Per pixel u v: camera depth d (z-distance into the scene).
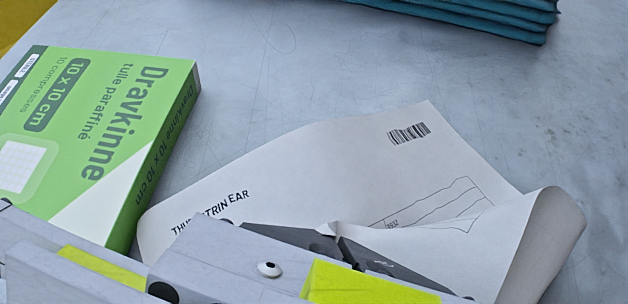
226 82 0.294
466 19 0.343
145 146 0.225
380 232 0.175
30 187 0.204
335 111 0.281
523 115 0.287
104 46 0.316
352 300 0.076
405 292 0.084
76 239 0.095
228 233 0.104
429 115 0.274
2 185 0.203
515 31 0.337
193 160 0.251
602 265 0.215
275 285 0.091
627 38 0.366
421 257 0.159
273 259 0.100
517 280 0.180
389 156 0.234
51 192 0.203
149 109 0.241
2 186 0.203
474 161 0.257
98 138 0.227
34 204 0.198
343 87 0.295
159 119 0.237
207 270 0.086
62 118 0.235
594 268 0.214
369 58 0.316
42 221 0.095
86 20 0.339
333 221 0.175
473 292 0.146
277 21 0.341
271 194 0.201
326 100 0.286
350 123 0.231
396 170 0.230
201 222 0.104
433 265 0.156
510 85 0.306
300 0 0.362
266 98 0.285
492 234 0.154
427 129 0.265
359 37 0.332
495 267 0.146
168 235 0.207
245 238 0.104
